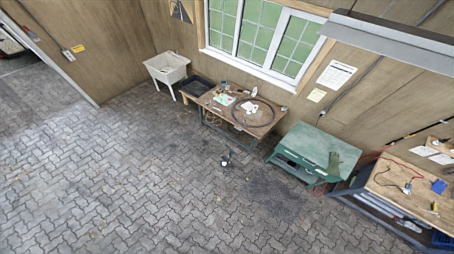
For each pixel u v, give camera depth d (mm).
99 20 2665
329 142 2222
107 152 3002
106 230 2344
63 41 2522
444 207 1810
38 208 2478
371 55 1541
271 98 2695
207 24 2491
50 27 2328
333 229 2420
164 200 2581
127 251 2221
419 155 1948
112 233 2327
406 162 2096
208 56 2857
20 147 3015
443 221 1733
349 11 751
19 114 3422
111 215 2449
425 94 1515
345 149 2169
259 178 2797
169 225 2397
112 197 2586
